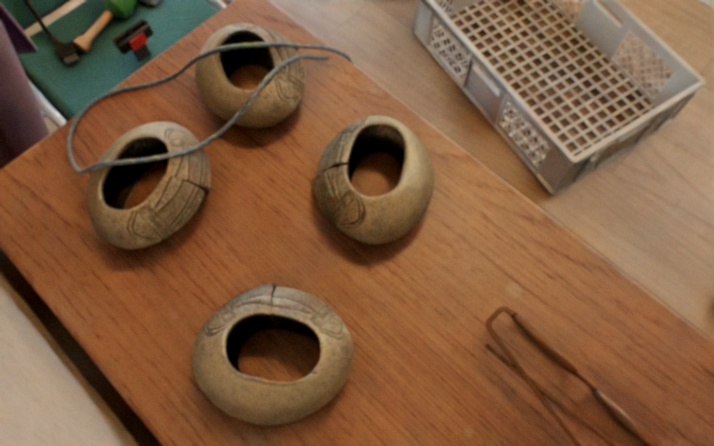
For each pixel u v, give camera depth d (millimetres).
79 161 444
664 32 1519
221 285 400
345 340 353
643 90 1424
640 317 386
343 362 346
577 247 408
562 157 1212
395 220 383
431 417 361
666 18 1539
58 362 381
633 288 395
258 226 418
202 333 355
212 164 441
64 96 867
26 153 448
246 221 420
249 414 337
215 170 439
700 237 1271
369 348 380
